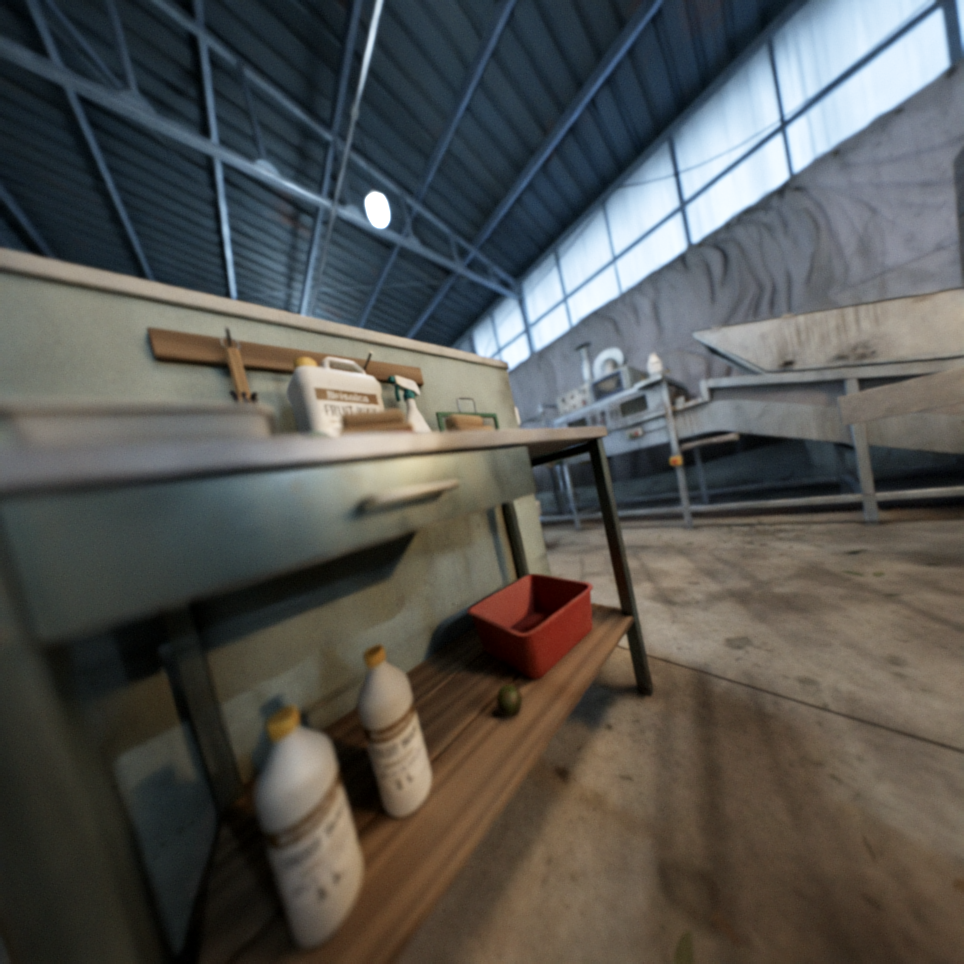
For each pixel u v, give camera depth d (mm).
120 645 454
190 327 554
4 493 171
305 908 296
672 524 2429
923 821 449
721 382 1879
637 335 3357
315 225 3569
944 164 1853
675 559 1681
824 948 362
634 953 389
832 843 447
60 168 2935
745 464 2948
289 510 262
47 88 2427
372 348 808
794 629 915
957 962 334
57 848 170
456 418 477
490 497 441
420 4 2167
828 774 533
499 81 2564
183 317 549
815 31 2213
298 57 2358
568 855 503
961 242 1574
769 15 2322
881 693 656
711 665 847
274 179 2330
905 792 486
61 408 196
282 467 268
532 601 927
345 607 683
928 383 965
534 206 3613
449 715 576
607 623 771
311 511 274
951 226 1891
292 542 260
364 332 785
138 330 507
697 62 2543
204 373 560
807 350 1604
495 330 5148
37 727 170
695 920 405
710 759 602
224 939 323
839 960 352
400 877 342
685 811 527
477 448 438
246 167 2215
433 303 4955
